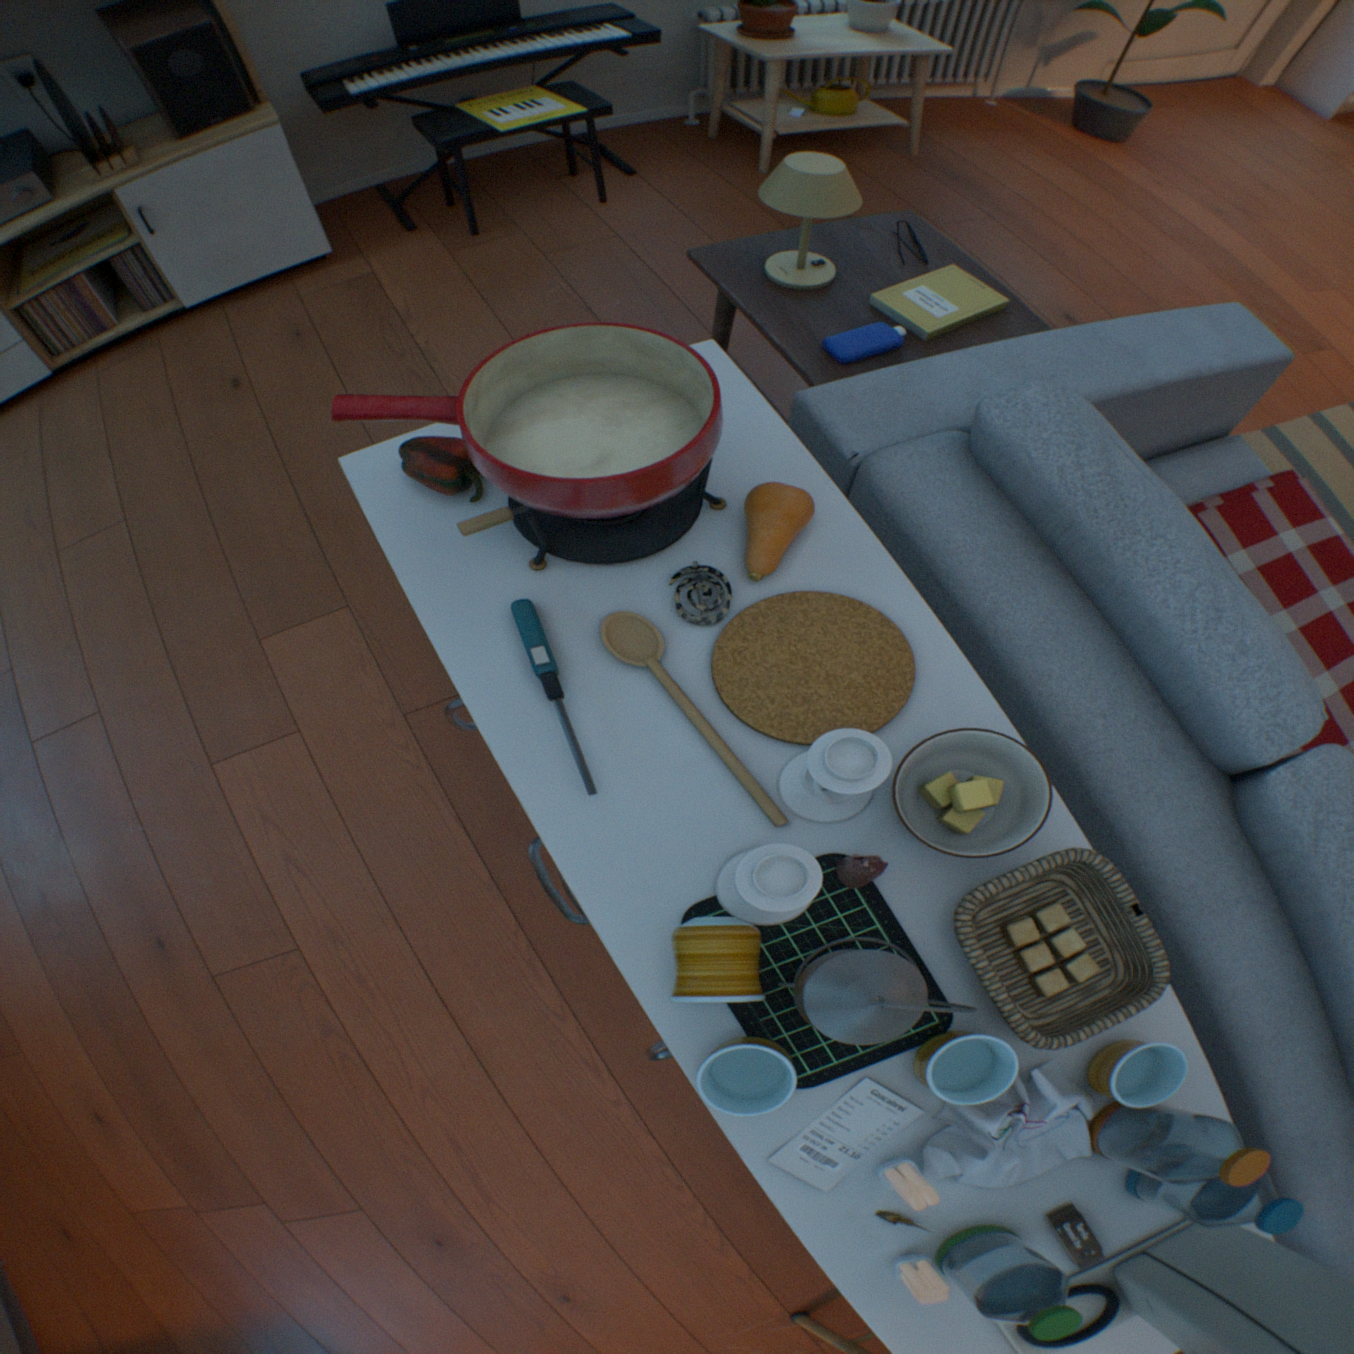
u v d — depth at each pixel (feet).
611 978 5.682
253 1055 5.546
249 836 5.969
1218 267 7.408
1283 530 4.872
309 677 6.271
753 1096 2.857
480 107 6.052
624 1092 5.473
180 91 4.505
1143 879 3.483
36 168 4.640
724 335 5.834
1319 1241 2.823
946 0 6.267
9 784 6.096
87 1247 4.971
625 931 3.092
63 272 5.805
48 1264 4.895
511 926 5.784
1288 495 4.907
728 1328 4.901
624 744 3.271
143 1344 4.709
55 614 6.475
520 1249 5.139
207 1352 4.709
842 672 3.287
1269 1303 1.821
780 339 4.831
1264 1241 2.161
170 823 6.000
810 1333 4.861
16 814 6.030
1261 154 8.309
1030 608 3.697
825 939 3.060
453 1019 5.622
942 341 4.824
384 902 5.837
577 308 7.134
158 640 6.381
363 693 6.230
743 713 3.252
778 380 6.875
